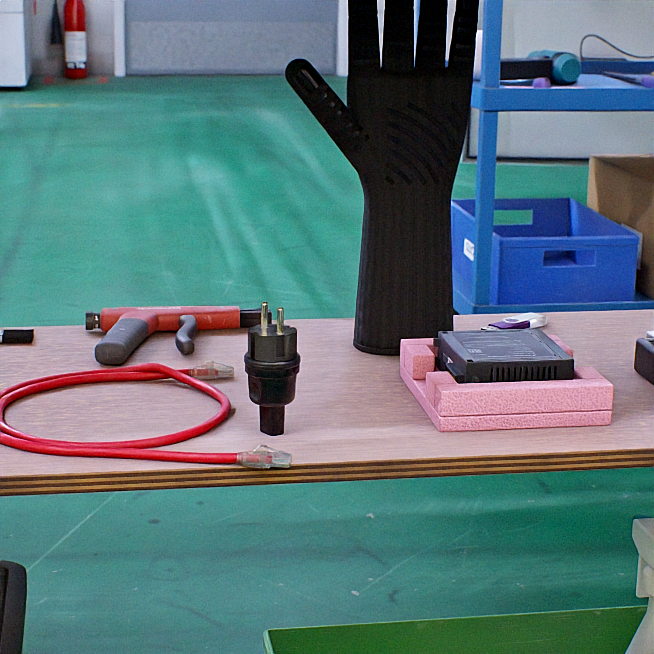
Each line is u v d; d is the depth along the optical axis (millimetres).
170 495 2021
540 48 4206
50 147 5191
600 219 2593
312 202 4211
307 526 1923
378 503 2005
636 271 2552
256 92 7035
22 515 1943
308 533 1901
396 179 1244
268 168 4798
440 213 1264
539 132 4271
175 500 2004
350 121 1225
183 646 1595
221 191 4365
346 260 3477
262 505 1991
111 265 3390
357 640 1373
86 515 1947
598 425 1103
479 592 1738
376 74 1227
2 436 1042
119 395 1158
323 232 3795
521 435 1080
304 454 1034
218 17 7735
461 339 1169
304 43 7844
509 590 1744
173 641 1606
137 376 1192
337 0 7812
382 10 7863
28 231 3755
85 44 7547
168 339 1318
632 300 2447
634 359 1240
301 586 1747
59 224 3848
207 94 6920
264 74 7918
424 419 1112
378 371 1232
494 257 2418
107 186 4423
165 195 4287
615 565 1817
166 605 1692
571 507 2000
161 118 6023
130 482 999
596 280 2427
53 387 1169
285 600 1710
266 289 3186
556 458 1047
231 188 4418
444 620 1383
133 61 7724
